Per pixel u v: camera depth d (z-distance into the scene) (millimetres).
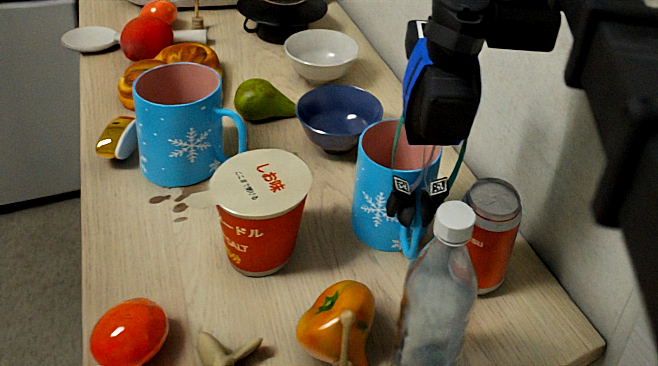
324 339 506
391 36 1019
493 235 586
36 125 1387
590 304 632
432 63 473
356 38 1106
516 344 591
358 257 654
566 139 639
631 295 577
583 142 616
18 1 1258
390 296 616
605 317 613
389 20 1020
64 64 1355
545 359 581
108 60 910
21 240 1408
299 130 835
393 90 968
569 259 655
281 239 590
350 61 914
